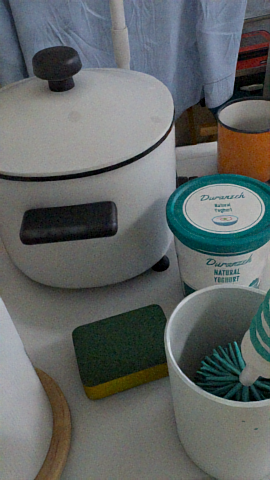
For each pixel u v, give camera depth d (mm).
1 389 256
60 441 337
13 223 395
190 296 292
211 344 337
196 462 320
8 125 378
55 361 401
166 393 368
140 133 367
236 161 544
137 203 386
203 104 1483
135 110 385
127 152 352
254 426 252
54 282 440
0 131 378
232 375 265
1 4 879
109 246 404
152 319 387
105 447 342
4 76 964
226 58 988
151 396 367
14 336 277
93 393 360
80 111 371
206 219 356
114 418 357
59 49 383
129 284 460
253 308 302
